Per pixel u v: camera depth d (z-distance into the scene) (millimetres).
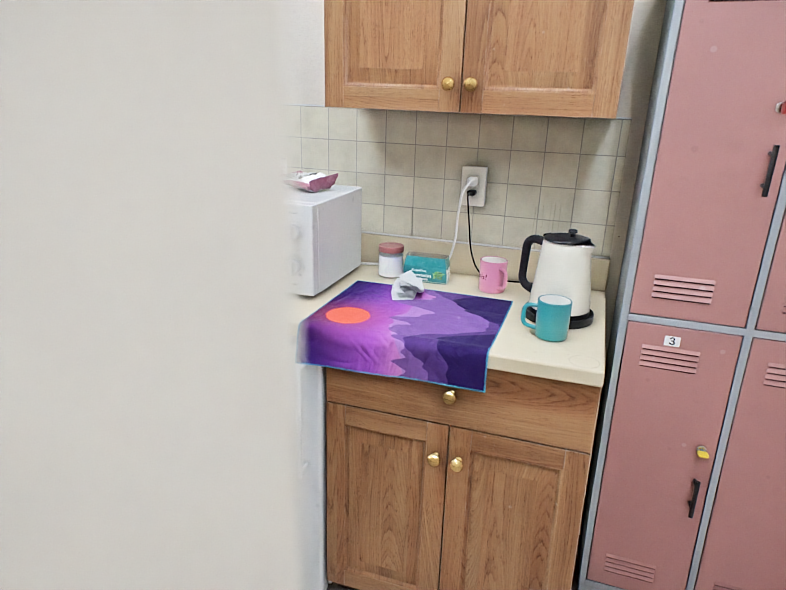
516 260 1895
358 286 1806
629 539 1735
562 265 1503
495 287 1772
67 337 120
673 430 1599
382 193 1982
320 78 1942
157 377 148
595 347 1427
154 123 136
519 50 1456
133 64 128
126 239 132
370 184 1986
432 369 1420
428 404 1487
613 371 1601
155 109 135
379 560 1689
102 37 119
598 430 1821
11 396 111
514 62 1468
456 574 1616
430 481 1554
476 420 1457
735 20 1293
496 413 1435
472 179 1809
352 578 1740
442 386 1459
